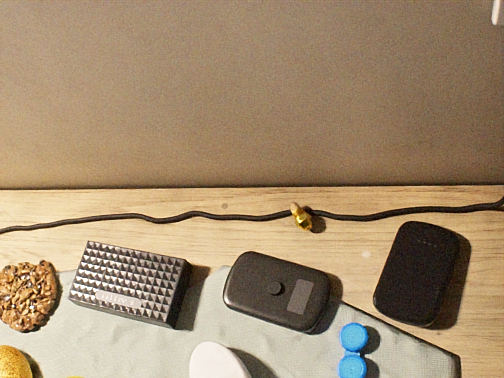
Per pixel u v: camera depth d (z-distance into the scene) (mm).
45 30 429
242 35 417
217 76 468
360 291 570
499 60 405
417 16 376
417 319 523
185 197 663
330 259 592
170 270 601
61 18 415
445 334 531
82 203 694
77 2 397
